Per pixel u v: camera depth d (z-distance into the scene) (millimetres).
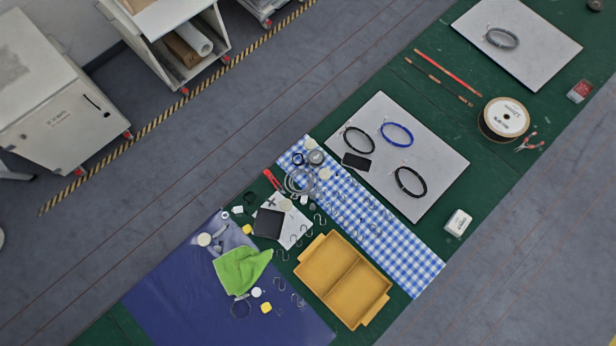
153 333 1520
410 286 1569
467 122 1826
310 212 1683
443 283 2335
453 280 2340
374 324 1522
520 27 2002
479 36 1986
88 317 2294
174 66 2704
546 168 2584
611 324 2242
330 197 1705
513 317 2263
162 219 2497
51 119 2044
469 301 2297
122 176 2604
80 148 2351
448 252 1615
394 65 1943
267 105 2780
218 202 2532
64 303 2324
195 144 2680
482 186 1714
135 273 2380
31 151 2098
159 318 1539
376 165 1745
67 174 2615
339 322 1526
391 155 1761
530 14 2031
